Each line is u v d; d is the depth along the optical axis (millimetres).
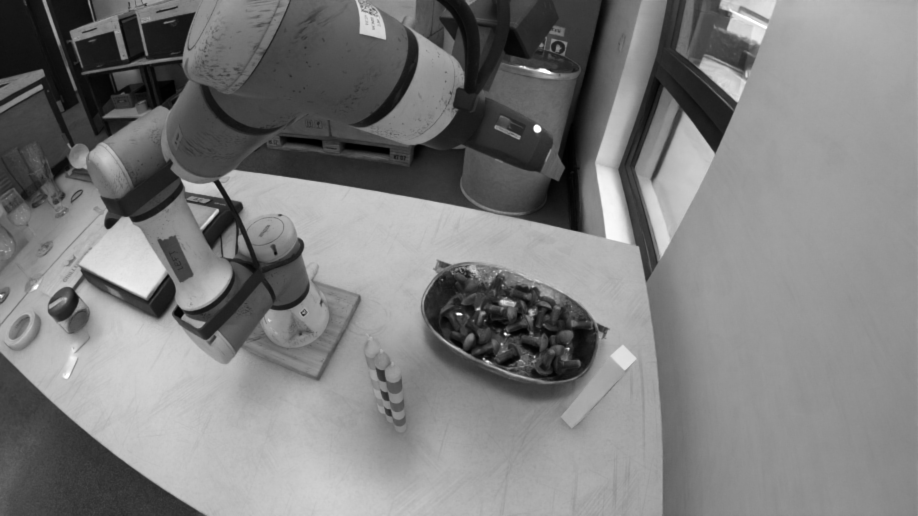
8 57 2398
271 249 465
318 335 611
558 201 2437
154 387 499
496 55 179
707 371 584
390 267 763
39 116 751
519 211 2271
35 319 494
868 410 222
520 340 648
